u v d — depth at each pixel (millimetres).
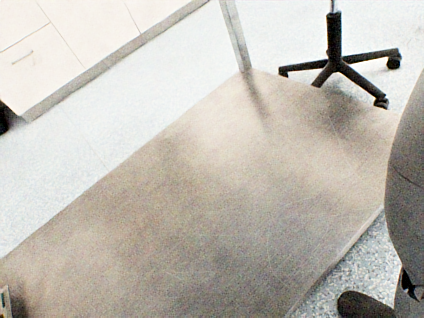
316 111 752
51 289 658
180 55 1717
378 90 893
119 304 578
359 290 628
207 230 626
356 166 606
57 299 635
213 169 738
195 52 1676
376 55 1002
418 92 156
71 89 1889
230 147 770
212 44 1672
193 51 1694
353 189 574
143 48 1992
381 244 674
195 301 533
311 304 641
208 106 927
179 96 1412
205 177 729
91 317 579
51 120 1727
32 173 1402
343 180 595
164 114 1350
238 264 552
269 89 880
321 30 1385
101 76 1914
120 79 1778
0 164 1578
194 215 663
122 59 1988
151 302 559
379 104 897
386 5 1343
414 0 1294
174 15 2091
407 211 217
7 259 772
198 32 1858
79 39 1726
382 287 617
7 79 1594
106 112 1556
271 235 569
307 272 501
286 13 1627
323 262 503
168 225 669
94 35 1767
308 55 1281
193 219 657
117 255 660
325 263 501
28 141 1647
